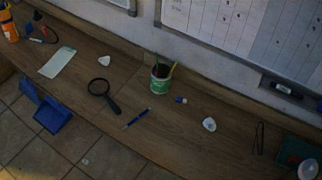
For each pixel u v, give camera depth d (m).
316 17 0.518
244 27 0.681
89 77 1.013
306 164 0.462
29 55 1.105
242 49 0.727
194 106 0.899
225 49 0.769
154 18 0.877
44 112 1.953
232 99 0.870
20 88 2.080
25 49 1.133
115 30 1.085
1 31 1.231
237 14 0.673
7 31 1.109
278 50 0.646
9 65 2.175
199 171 0.708
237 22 0.688
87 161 1.621
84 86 0.980
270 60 0.681
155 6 0.842
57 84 0.986
